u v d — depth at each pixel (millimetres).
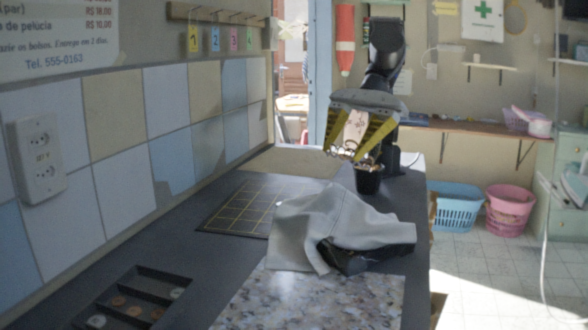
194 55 835
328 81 2282
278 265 579
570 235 2116
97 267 553
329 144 658
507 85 2366
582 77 2141
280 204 730
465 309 1659
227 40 981
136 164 670
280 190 896
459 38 2381
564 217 2101
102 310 388
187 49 803
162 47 713
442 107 2572
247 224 721
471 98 2484
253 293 511
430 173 2748
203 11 811
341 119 665
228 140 1036
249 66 1120
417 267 567
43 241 456
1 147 378
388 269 567
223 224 720
